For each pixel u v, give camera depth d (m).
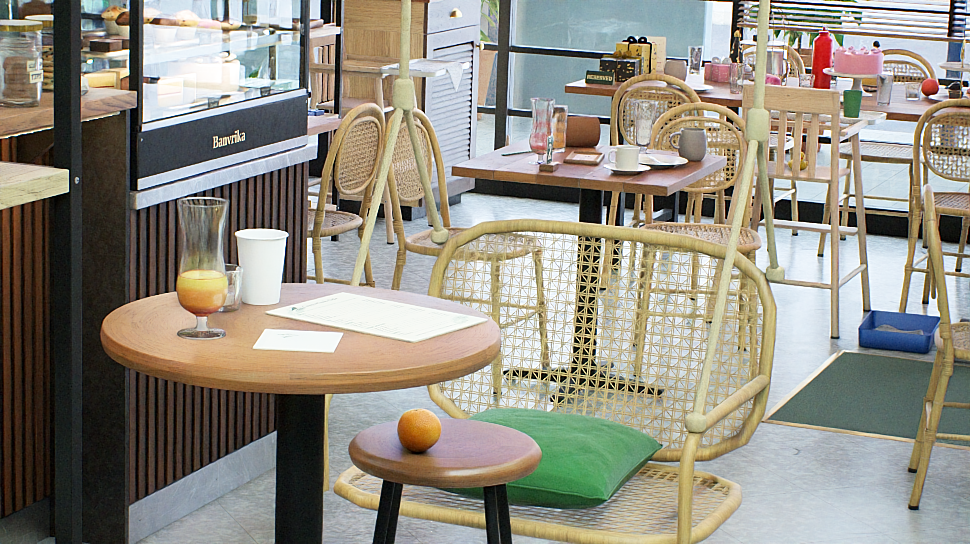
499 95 10.898
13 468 5.547
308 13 6.262
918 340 8.020
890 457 6.708
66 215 2.751
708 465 6.560
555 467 4.378
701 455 4.740
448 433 4.047
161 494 5.802
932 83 9.198
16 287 5.462
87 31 6.023
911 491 6.375
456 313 3.610
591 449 4.441
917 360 7.908
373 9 10.106
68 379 2.792
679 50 13.509
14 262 5.442
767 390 4.698
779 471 6.525
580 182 6.894
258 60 14.594
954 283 9.277
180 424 5.849
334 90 9.576
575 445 4.446
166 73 14.870
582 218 7.250
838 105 8.151
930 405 6.465
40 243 5.538
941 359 6.466
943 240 10.206
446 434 4.040
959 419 7.146
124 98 5.376
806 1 10.160
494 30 13.797
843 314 8.623
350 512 6.010
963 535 5.998
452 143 10.465
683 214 10.652
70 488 2.819
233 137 5.935
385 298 3.719
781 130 8.272
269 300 3.641
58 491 2.826
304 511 3.539
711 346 4.293
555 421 4.577
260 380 3.217
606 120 10.732
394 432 4.037
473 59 10.560
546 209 10.657
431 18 10.053
